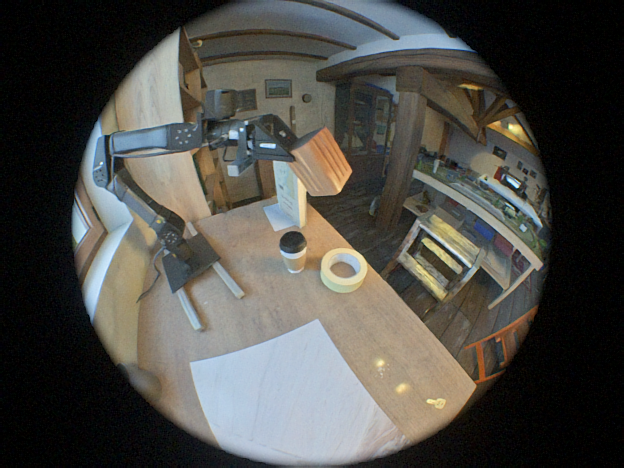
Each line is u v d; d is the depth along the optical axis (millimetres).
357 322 305
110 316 136
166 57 177
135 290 287
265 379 207
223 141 264
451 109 1081
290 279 398
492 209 808
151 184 436
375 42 783
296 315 323
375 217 2046
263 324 302
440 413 94
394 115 2731
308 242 503
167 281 357
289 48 1076
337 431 121
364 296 355
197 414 108
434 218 765
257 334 283
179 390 138
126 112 208
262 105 1749
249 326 296
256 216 617
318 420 143
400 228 1862
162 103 295
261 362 234
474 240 1192
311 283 389
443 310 984
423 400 137
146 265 401
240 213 637
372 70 1070
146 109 264
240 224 578
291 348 262
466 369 510
